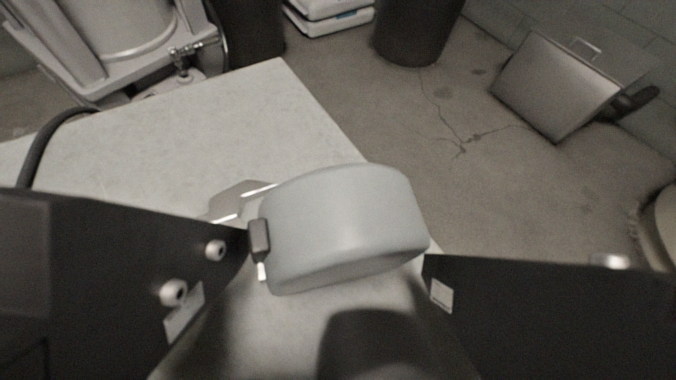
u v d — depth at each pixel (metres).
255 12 1.298
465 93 1.584
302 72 1.553
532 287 0.064
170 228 0.065
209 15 1.301
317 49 1.669
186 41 0.836
